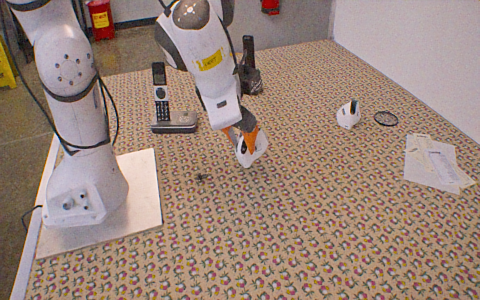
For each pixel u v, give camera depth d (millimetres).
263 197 826
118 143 1036
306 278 649
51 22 609
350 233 730
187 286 645
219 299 622
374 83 1288
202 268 675
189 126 1045
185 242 728
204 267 677
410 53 1186
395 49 1259
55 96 607
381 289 623
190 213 794
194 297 627
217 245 718
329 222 756
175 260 693
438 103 1095
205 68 577
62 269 681
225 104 619
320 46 1617
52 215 769
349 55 1515
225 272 666
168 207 812
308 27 2829
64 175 743
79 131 692
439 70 1067
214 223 766
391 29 1262
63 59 557
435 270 644
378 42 1350
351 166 907
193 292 635
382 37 1321
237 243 720
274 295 624
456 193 806
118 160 953
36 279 662
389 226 740
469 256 663
